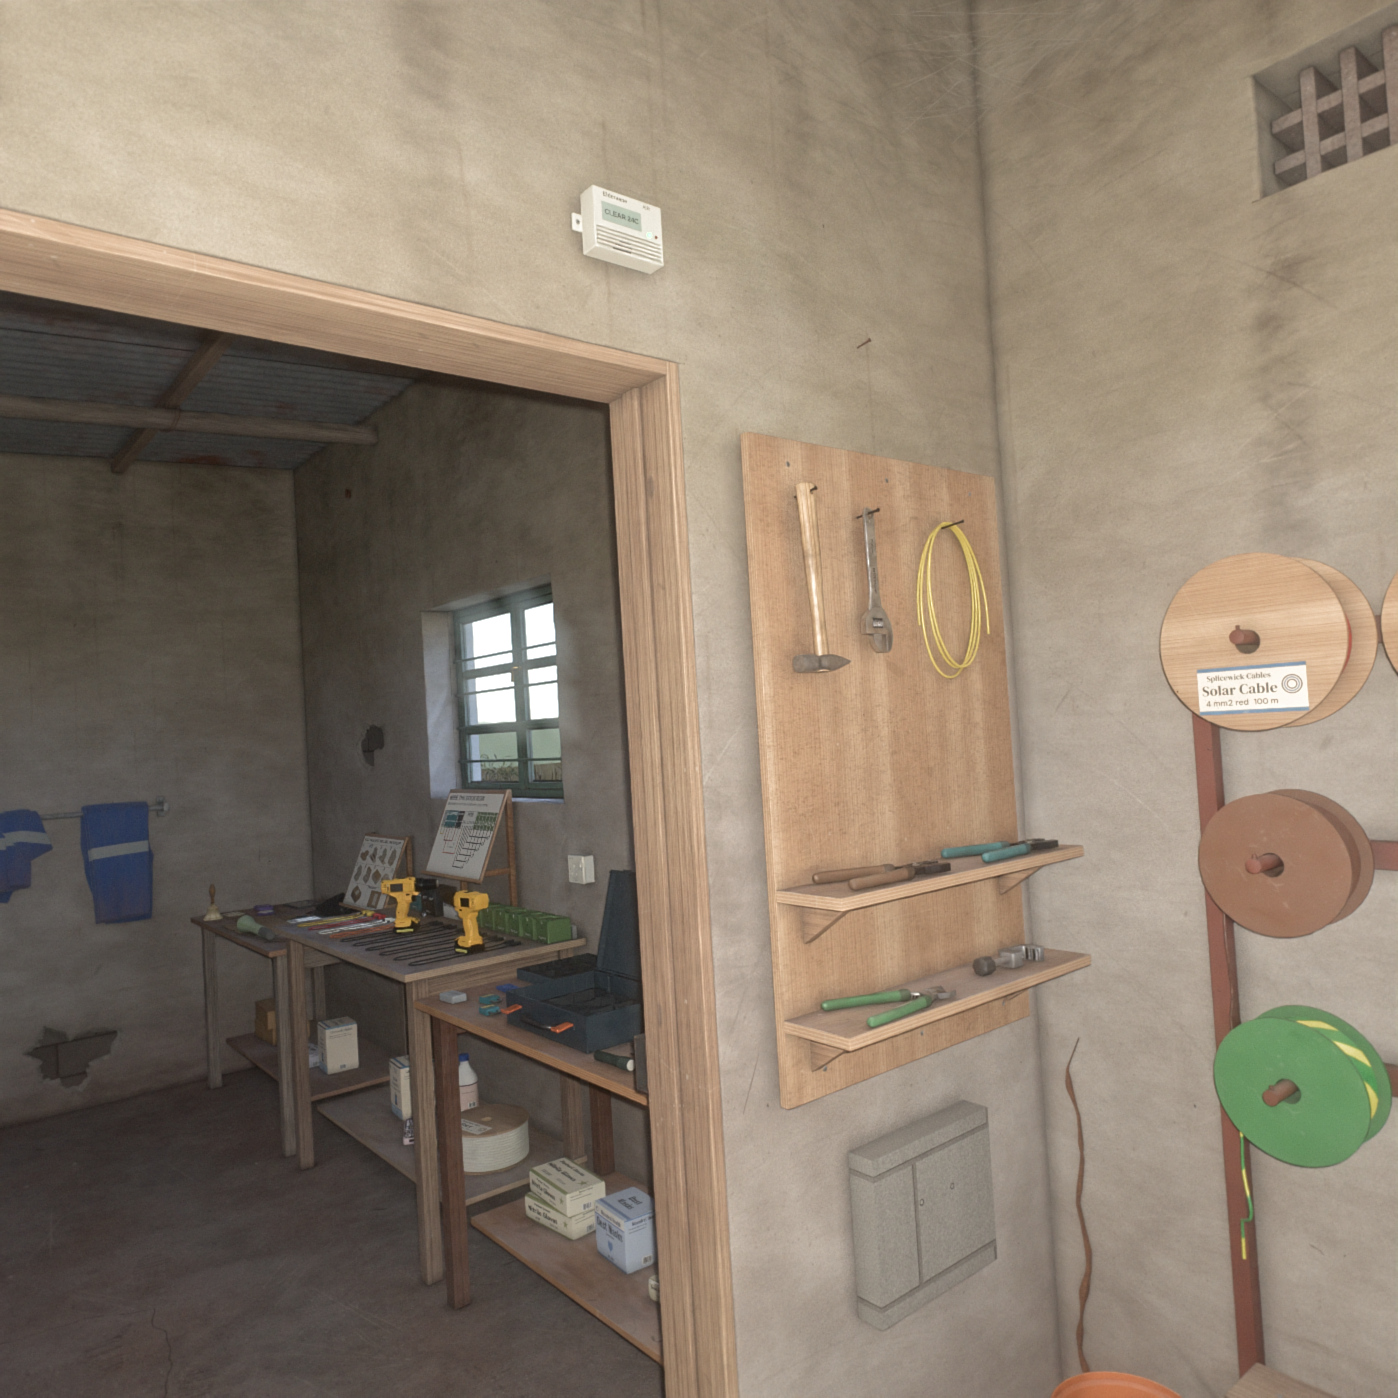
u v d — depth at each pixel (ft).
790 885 4.976
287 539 17.078
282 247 3.743
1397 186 4.837
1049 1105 6.423
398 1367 8.181
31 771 14.623
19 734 14.556
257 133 3.711
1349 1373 5.145
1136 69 5.798
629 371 4.777
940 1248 5.472
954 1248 5.545
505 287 4.327
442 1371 8.095
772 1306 4.933
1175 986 5.776
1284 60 5.222
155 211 3.481
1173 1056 5.796
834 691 5.250
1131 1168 6.012
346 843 15.782
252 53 3.717
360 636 15.104
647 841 5.081
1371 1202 5.044
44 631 14.820
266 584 16.824
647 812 5.019
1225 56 5.422
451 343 4.318
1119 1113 6.061
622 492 5.160
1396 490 4.876
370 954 10.302
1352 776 5.056
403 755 14.011
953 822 5.805
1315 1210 5.243
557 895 10.969
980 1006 5.865
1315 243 5.114
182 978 15.698
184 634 15.997
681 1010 4.907
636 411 4.997
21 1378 8.332
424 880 11.369
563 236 4.531
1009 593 6.530
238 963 16.217
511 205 4.370
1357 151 5.128
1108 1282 6.149
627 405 5.049
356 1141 12.952
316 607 16.524
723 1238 4.765
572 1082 10.456
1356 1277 5.106
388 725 14.381
